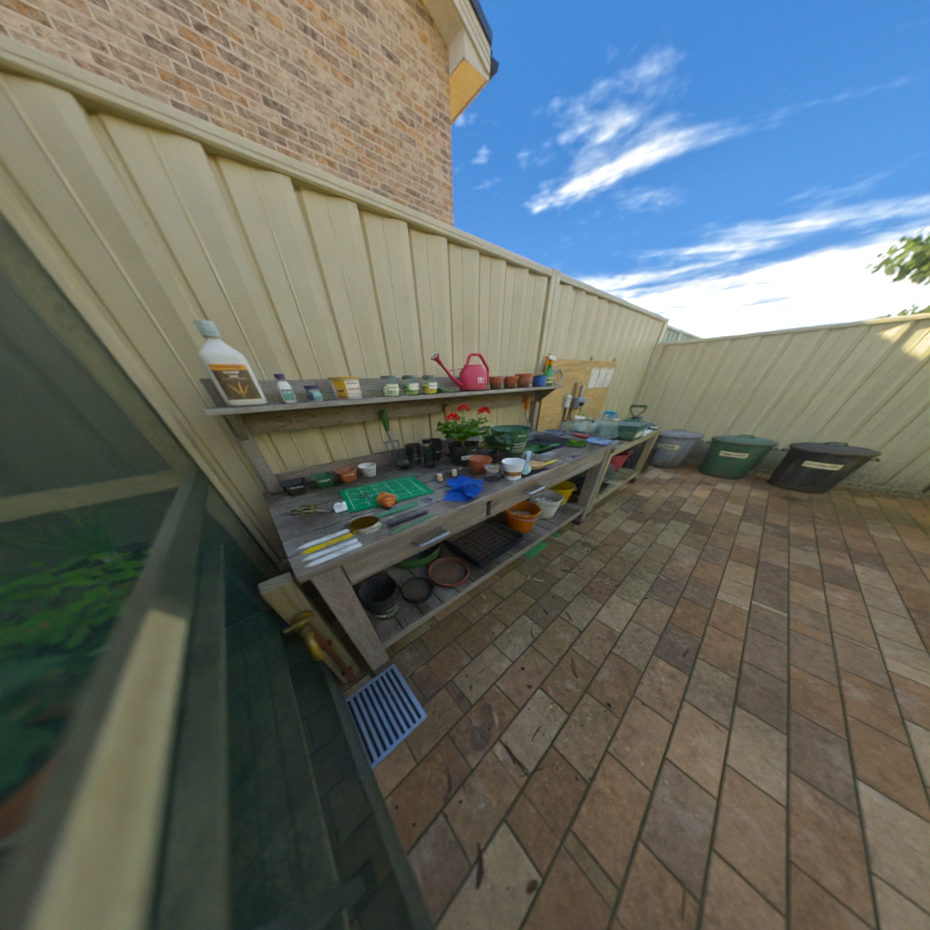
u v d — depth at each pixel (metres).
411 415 1.168
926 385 1.892
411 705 0.867
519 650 1.031
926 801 0.638
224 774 0.328
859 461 1.992
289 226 0.722
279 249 0.736
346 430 1.093
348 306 0.905
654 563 1.480
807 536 1.667
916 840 0.586
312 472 0.999
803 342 2.198
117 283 0.600
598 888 0.545
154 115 0.526
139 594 0.271
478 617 1.182
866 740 0.746
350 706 0.870
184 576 0.344
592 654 1.006
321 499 0.872
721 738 0.761
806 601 1.200
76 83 0.468
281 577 0.605
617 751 0.743
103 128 0.519
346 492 0.914
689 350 2.732
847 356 2.082
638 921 0.510
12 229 0.437
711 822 0.620
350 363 0.995
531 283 1.380
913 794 0.649
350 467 1.045
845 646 1.001
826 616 1.124
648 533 1.763
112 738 0.162
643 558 1.523
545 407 1.879
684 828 0.613
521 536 1.373
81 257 0.560
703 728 0.784
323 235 0.785
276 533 1.111
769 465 2.660
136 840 0.146
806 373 2.256
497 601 1.265
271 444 0.959
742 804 0.644
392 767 0.728
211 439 0.834
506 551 1.314
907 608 1.149
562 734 0.783
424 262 0.997
